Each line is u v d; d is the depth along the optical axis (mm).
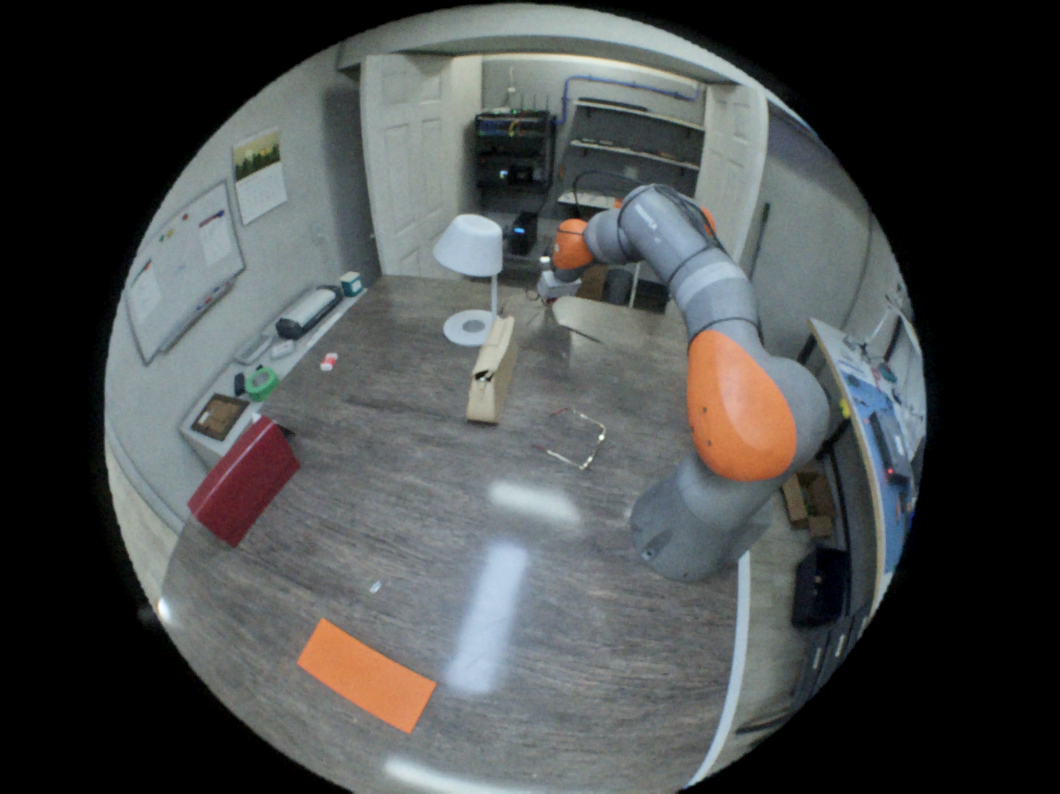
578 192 2457
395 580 640
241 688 410
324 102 1134
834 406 1854
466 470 815
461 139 2128
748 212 1048
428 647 558
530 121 1942
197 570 576
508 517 741
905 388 1012
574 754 421
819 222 1401
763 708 932
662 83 1677
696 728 425
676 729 433
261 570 615
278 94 792
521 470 818
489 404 853
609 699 494
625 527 726
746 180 999
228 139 715
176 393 980
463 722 465
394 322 1193
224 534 595
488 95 2108
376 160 1317
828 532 1417
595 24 721
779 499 1713
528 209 2804
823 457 1883
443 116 1581
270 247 1291
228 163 822
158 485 902
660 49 750
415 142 1493
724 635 554
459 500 764
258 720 360
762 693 1001
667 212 533
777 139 1156
